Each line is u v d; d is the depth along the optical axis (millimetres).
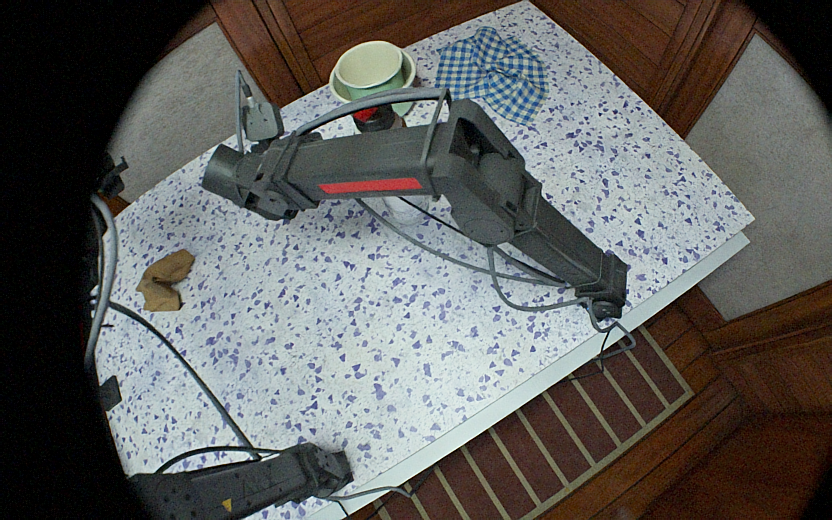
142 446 565
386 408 583
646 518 1089
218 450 391
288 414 583
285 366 608
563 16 1003
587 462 1212
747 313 1066
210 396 430
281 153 357
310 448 470
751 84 679
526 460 1221
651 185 699
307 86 920
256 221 700
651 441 1227
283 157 370
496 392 586
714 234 662
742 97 718
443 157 281
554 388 1293
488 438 1247
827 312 780
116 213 843
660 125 746
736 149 811
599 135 740
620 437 1233
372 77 767
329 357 611
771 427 1051
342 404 586
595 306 515
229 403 590
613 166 714
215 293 654
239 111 400
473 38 843
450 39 847
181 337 629
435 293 641
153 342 627
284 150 358
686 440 1228
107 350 624
